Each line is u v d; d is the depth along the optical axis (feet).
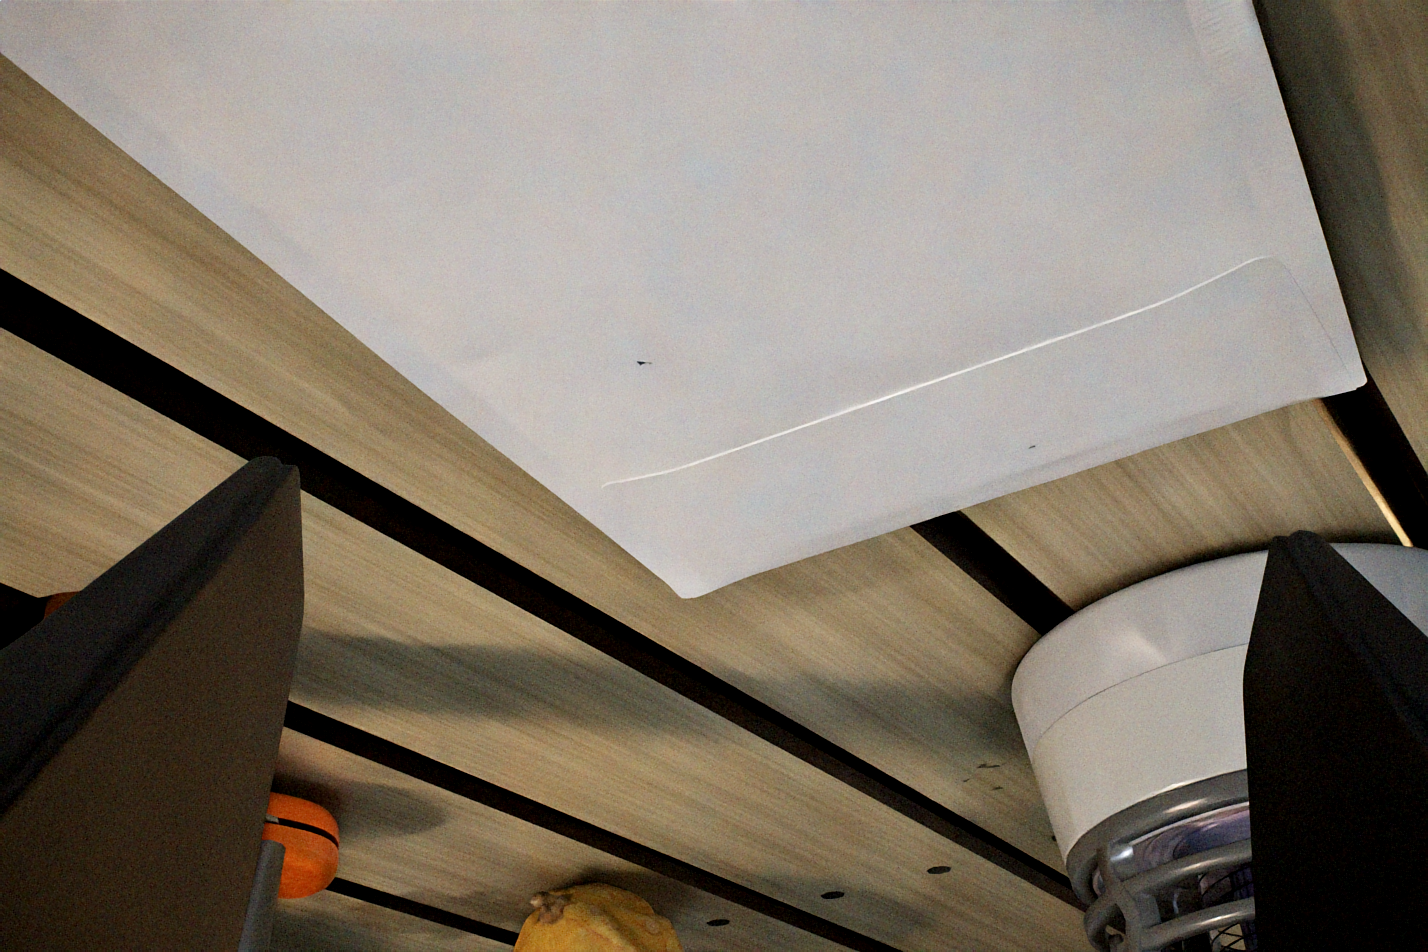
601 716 1.427
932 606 1.299
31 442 1.007
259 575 0.339
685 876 1.832
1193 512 1.198
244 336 0.937
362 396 0.996
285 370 0.967
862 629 1.325
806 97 0.745
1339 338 0.973
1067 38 0.733
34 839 0.250
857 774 1.618
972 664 1.399
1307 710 0.333
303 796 1.529
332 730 1.428
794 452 0.995
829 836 1.740
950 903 1.981
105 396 0.972
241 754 0.336
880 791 1.656
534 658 1.319
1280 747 0.347
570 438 0.968
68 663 0.275
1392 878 0.291
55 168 0.811
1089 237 0.851
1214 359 0.961
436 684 1.346
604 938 1.713
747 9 0.698
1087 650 1.282
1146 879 1.210
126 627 0.287
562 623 1.277
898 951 2.201
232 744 0.331
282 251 0.816
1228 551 1.255
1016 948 2.179
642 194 0.788
